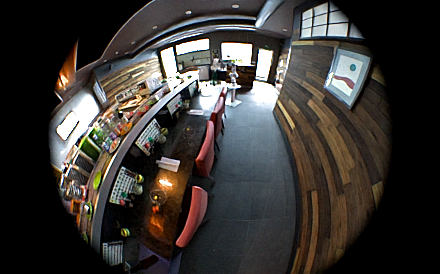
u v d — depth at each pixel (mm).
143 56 2599
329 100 506
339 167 338
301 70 912
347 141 283
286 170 1244
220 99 1157
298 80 1076
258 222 770
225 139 1752
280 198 954
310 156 852
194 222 322
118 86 1970
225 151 1572
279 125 1938
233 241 608
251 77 3296
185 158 709
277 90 3254
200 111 1157
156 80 1191
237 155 1512
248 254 426
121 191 321
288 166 1287
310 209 511
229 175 1283
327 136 581
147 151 684
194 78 1432
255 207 930
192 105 1282
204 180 1235
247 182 1193
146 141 669
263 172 1276
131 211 319
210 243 589
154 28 930
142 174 574
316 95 724
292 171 1198
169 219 371
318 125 745
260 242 542
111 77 1400
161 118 867
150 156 707
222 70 3336
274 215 796
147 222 307
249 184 1170
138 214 326
